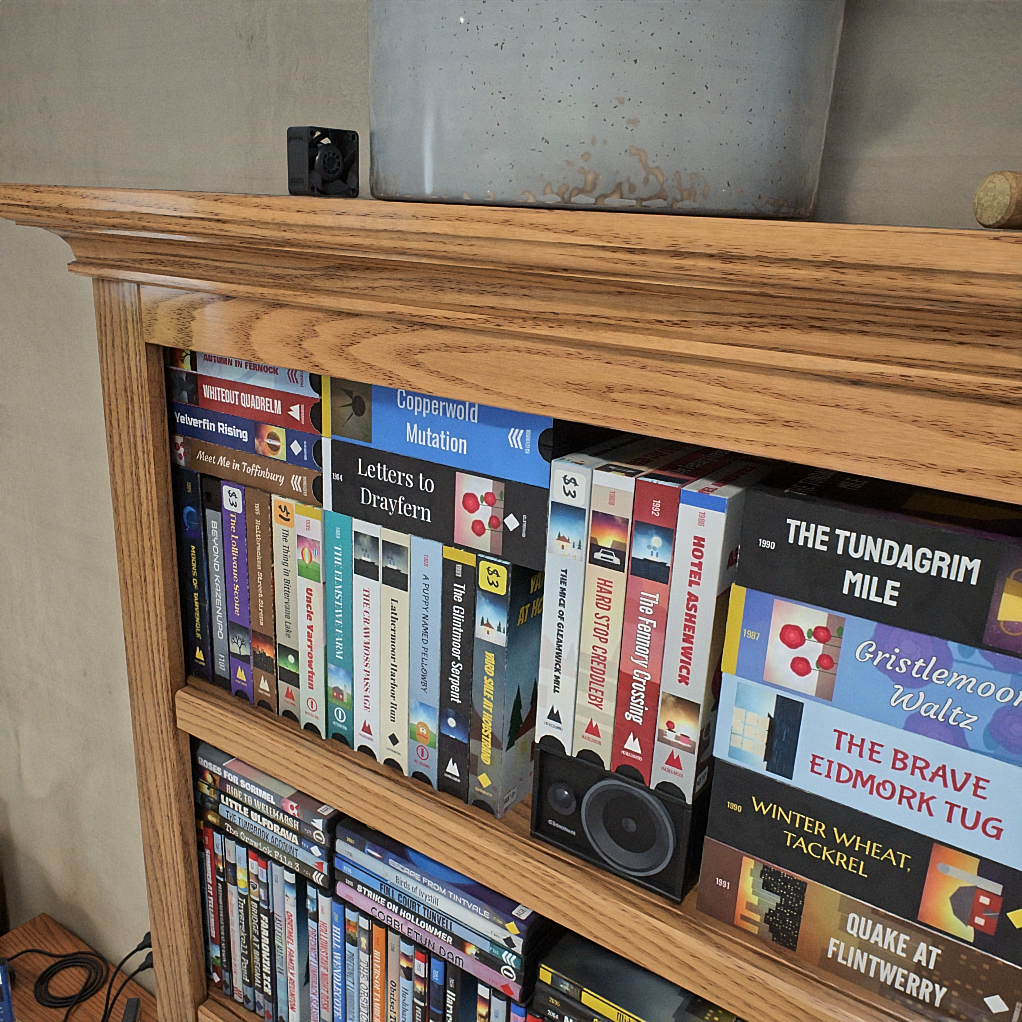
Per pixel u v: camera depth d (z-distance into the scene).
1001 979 0.482
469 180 0.488
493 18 0.459
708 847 0.565
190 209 0.574
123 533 0.790
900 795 0.490
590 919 0.596
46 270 1.270
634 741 0.574
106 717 1.455
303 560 0.710
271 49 0.957
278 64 0.957
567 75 0.456
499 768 0.646
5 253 1.316
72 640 1.459
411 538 0.644
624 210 0.477
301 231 0.534
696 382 0.471
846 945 0.528
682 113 0.463
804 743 0.514
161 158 1.089
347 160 0.595
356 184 0.602
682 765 0.557
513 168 0.476
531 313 0.508
